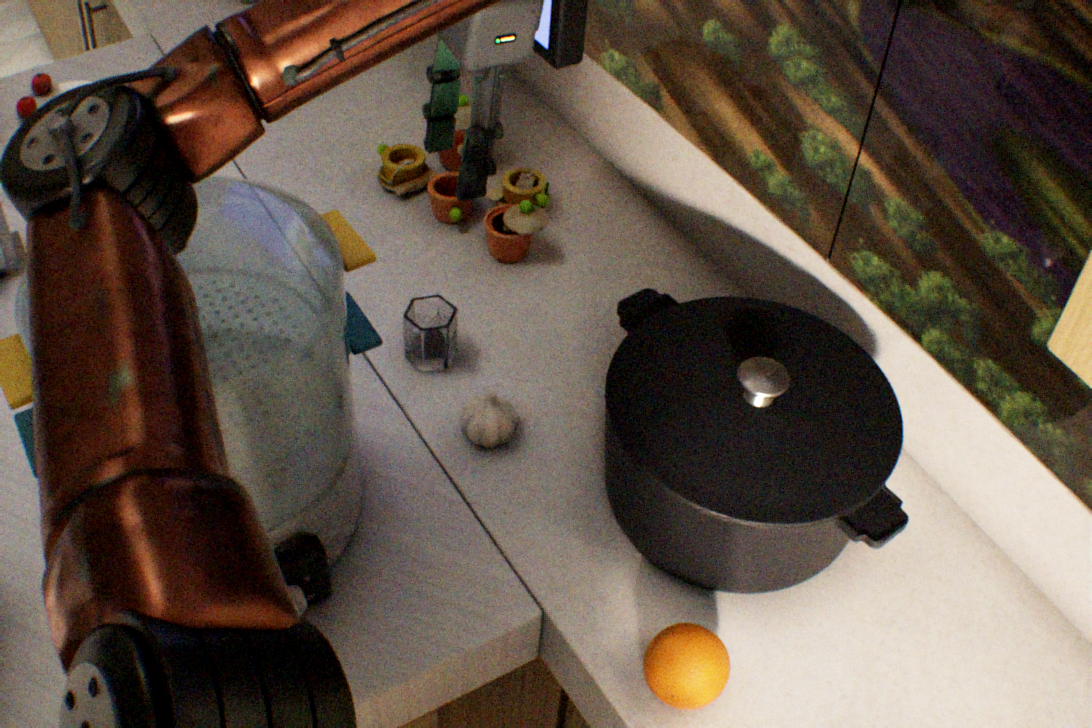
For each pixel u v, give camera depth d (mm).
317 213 1339
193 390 551
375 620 966
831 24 1022
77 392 536
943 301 1024
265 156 1412
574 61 955
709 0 1162
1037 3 813
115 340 551
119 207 614
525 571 1012
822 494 920
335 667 463
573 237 1337
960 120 929
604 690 934
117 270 582
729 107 1200
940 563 1043
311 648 464
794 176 1148
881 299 1099
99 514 468
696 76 1230
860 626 990
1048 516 987
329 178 1388
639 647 964
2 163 649
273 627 465
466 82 1557
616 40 1338
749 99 1166
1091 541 948
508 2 832
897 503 929
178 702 403
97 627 442
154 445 509
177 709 401
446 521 1044
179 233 694
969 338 1011
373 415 1127
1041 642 985
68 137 636
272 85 697
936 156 969
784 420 967
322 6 699
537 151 1453
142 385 533
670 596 1003
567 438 1123
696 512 912
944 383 1054
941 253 1006
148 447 507
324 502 913
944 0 894
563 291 1271
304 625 479
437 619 971
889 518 917
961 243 979
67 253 598
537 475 1088
